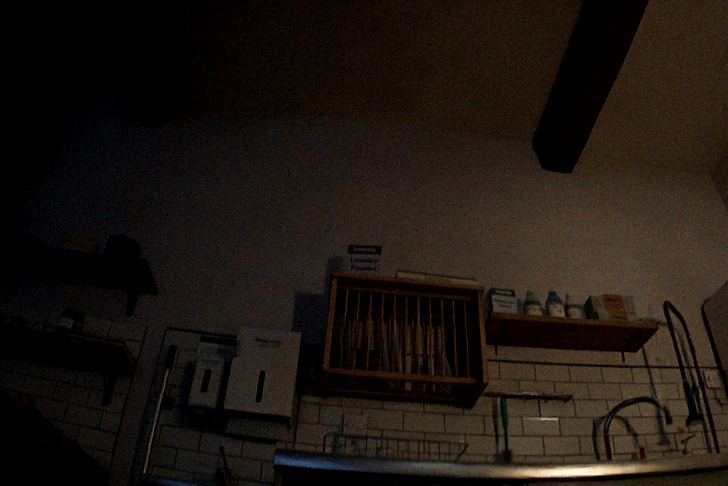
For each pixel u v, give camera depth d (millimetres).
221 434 1772
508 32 2542
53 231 2202
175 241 2280
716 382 2169
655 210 2885
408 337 2153
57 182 2390
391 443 1851
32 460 1105
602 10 2228
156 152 2613
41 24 2418
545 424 1972
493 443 1900
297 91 2844
